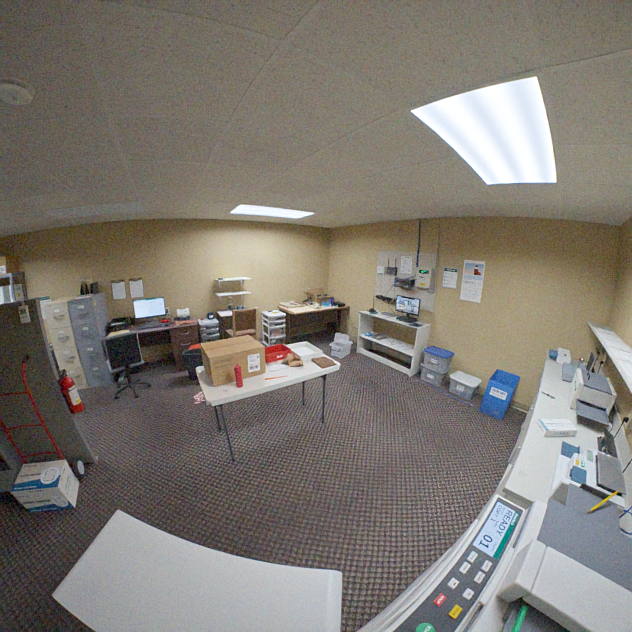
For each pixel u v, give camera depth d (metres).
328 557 0.982
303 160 1.442
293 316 4.487
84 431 1.645
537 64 0.269
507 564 0.252
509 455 1.600
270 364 2.079
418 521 1.181
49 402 1.068
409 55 0.434
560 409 0.982
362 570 0.883
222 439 1.992
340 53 0.471
